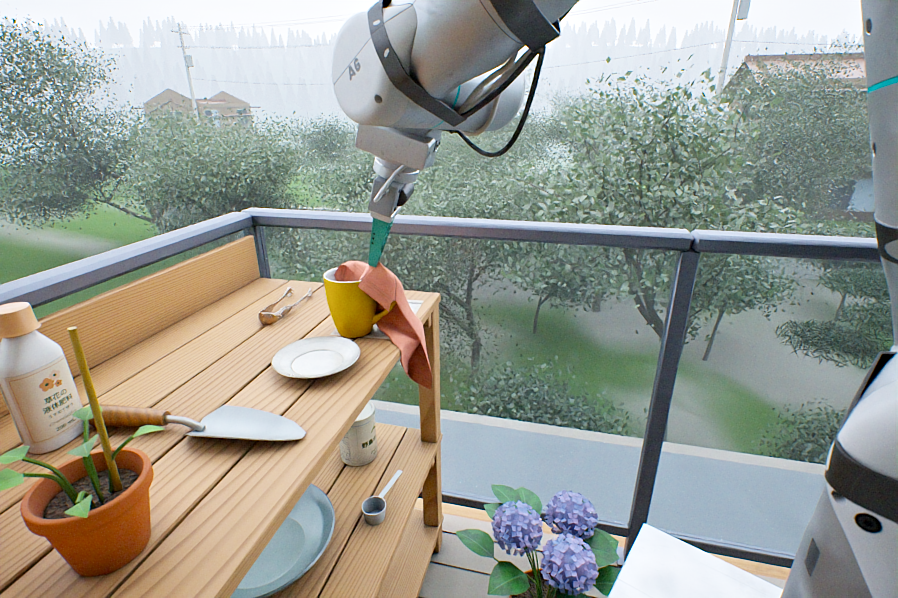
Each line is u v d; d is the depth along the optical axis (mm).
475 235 985
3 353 510
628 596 565
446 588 1159
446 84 433
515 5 355
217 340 815
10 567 415
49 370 538
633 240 912
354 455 1031
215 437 554
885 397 240
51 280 681
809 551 307
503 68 439
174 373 715
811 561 304
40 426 538
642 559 611
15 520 462
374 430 1047
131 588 396
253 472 521
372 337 822
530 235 957
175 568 413
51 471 414
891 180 280
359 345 795
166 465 532
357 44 439
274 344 800
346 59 455
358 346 792
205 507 476
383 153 614
